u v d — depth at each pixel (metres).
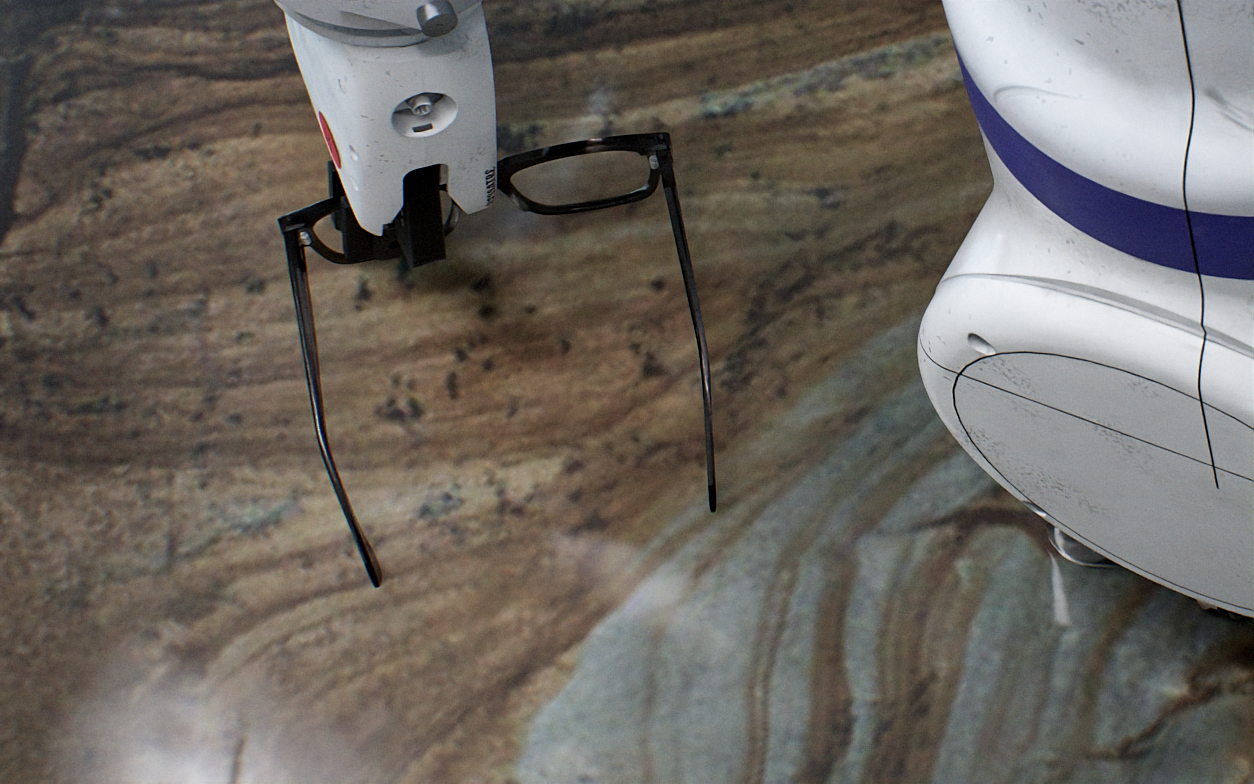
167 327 0.908
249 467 0.878
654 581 0.850
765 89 0.952
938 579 0.847
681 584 0.849
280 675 0.837
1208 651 0.830
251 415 0.888
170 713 0.831
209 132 0.951
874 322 0.899
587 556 0.856
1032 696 0.825
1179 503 0.642
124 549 0.863
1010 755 0.814
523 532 0.861
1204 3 0.493
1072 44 0.532
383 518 0.866
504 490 0.870
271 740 0.825
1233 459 0.603
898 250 0.914
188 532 0.865
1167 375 0.582
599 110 0.950
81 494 0.874
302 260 0.876
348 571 0.856
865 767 0.814
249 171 0.942
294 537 0.863
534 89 0.956
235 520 0.867
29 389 0.897
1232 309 0.565
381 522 0.865
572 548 0.858
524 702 0.829
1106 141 0.532
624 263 0.915
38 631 0.848
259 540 0.863
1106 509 0.670
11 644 0.846
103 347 0.905
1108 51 0.523
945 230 0.917
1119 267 0.571
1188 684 0.825
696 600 0.846
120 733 0.828
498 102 0.953
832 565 0.851
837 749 0.817
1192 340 0.576
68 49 0.974
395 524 0.864
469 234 0.924
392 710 0.829
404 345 0.901
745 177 0.932
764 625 0.841
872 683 0.829
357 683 0.835
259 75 0.964
